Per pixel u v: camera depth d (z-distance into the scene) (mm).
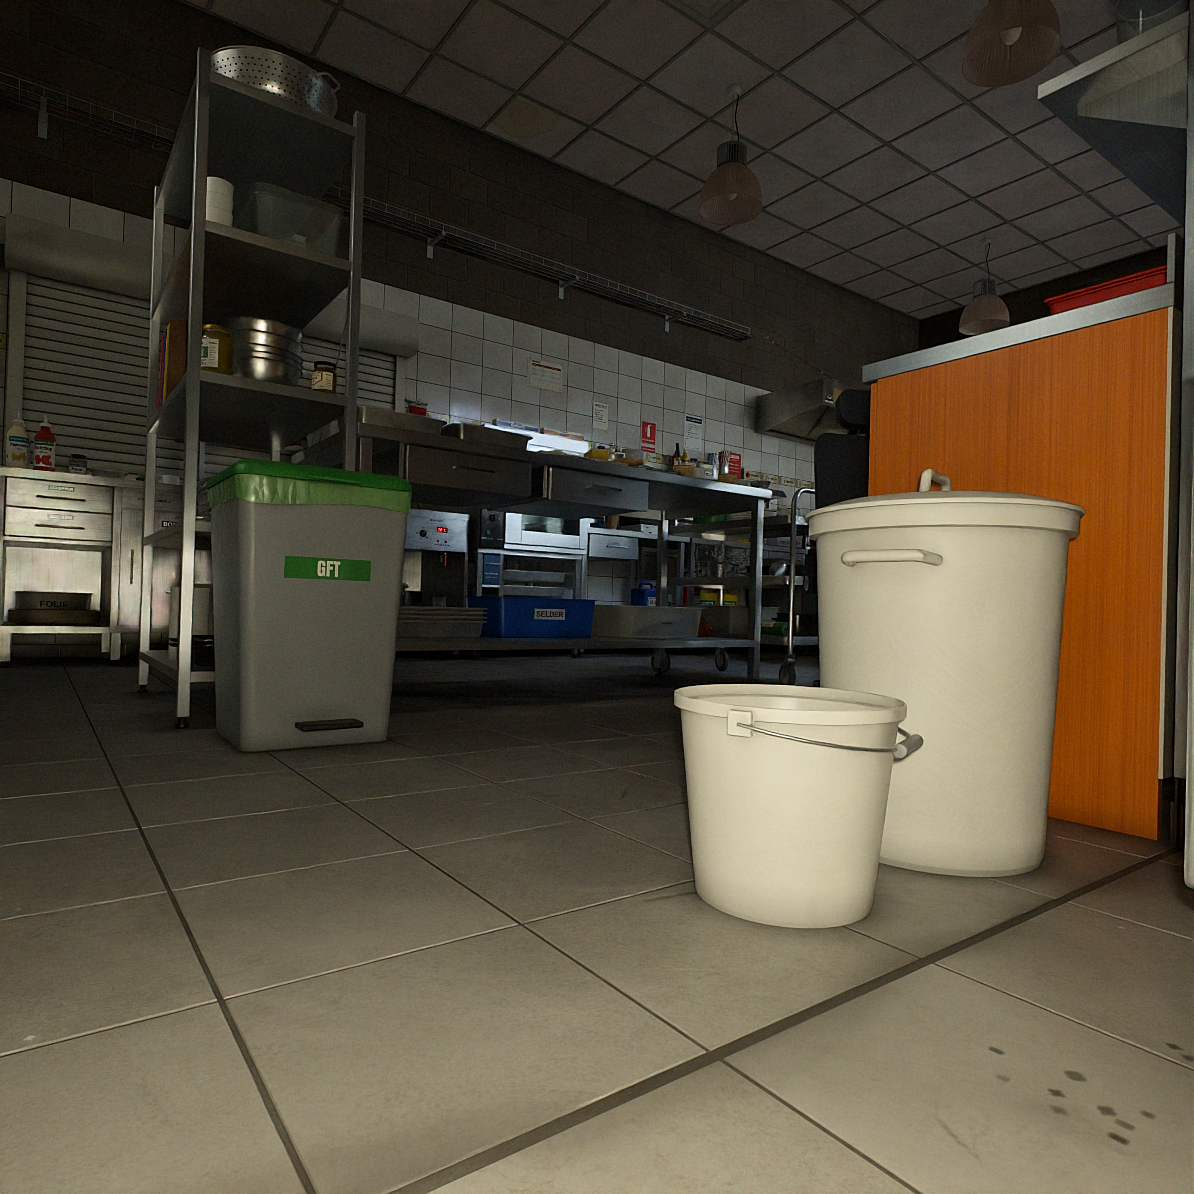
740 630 3893
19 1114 518
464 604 4795
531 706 2676
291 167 2463
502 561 4900
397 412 2501
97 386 4218
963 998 711
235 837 1128
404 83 5135
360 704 1880
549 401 5991
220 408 2350
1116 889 1012
